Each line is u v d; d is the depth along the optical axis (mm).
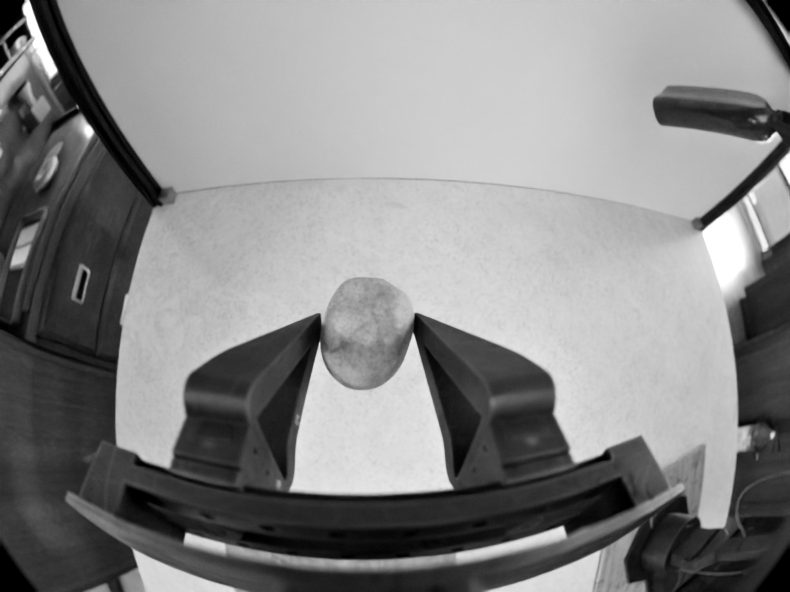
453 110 411
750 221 1940
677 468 374
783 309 934
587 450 407
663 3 150
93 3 104
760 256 1748
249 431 65
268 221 513
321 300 470
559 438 66
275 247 496
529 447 64
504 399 71
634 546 312
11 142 277
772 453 381
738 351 752
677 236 589
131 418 370
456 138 465
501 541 68
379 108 407
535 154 488
